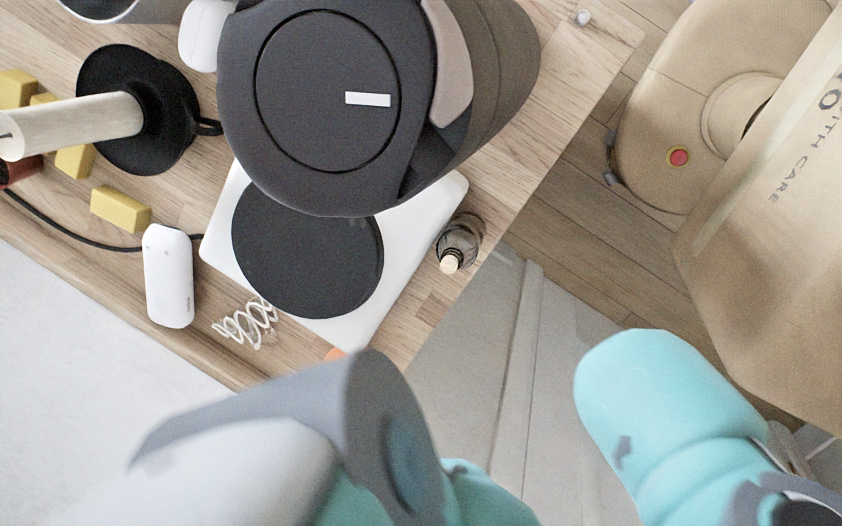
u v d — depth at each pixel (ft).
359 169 0.605
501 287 4.250
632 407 0.297
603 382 0.317
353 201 0.626
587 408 0.325
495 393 3.091
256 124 0.612
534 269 4.782
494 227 1.764
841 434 1.245
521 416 2.963
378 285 1.711
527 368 3.396
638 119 3.480
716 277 1.549
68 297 2.086
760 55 3.180
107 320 2.100
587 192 4.581
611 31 1.468
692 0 3.487
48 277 2.108
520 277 4.604
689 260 1.786
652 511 0.269
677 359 0.306
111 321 2.107
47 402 1.729
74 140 1.499
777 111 1.688
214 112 1.832
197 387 2.082
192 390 2.059
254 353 2.211
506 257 4.660
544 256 4.890
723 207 1.726
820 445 4.656
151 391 1.962
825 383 1.207
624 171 3.644
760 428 0.282
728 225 1.635
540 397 3.315
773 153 1.575
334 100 0.580
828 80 1.471
